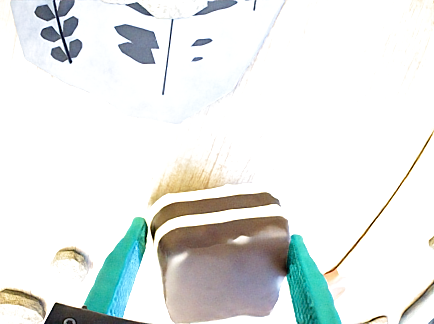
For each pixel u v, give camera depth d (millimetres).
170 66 124
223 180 186
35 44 107
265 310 172
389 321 438
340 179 204
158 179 177
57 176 164
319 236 235
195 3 108
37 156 154
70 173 164
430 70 165
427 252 311
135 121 155
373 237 234
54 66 115
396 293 360
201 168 178
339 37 146
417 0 136
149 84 127
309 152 186
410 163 211
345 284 264
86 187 172
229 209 159
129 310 252
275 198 165
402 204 217
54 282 216
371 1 135
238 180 188
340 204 219
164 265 152
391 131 188
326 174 199
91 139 155
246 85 154
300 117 170
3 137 143
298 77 156
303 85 159
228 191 170
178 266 148
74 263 189
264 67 150
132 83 126
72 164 161
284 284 267
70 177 166
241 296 163
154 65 123
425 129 194
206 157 175
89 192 174
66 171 163
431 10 140
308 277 134
